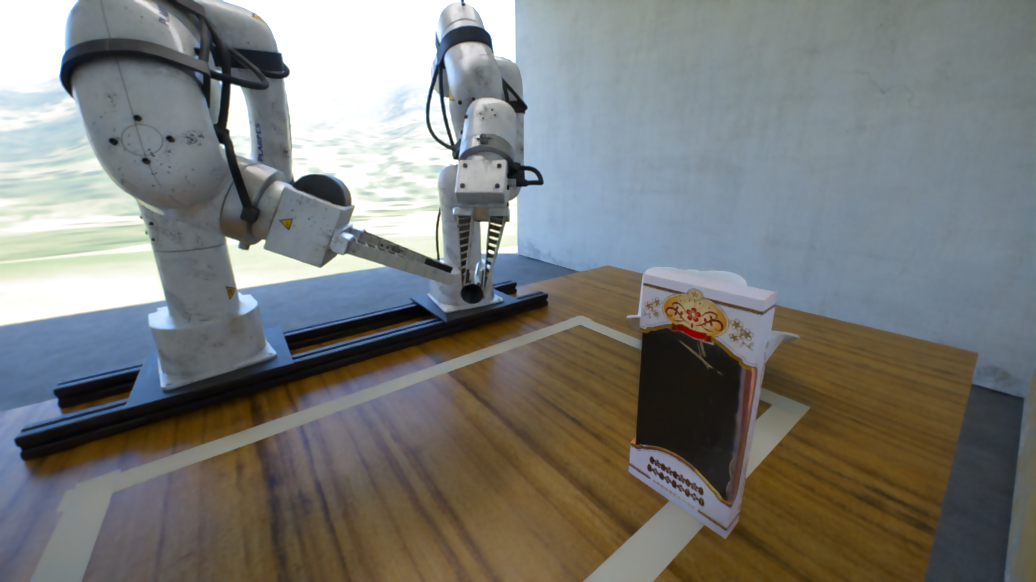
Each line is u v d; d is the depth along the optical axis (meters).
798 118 2.310
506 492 0.366
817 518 0.335
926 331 2.007
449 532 0.326
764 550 0.307
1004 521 1.180
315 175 0.354
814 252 2.352
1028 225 1.691
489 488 0.371
